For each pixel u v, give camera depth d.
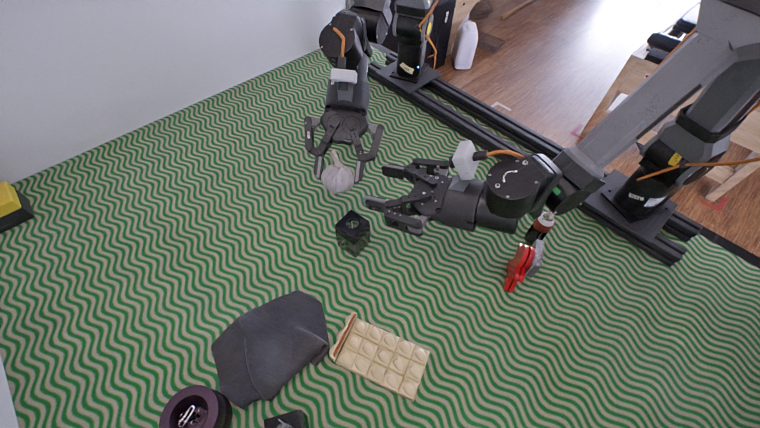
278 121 0.855
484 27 2.626
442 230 0.663
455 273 0.609
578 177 0.422
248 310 0.570
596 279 0.602
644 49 1.573
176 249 0.639
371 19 0.562
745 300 0.579
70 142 0.761
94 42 0.684
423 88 0.936
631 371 0.514
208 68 0.866
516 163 0.407
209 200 0.707
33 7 0.599
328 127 0.577
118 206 0.698
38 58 0.643
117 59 0.726
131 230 0.664
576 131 1.921
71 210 0.693
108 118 0.783
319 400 0.492
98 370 0.516
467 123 0.811
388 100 0.904
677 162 0.535
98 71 0.717
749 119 1.370
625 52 2.411
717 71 0.346
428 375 0.511
